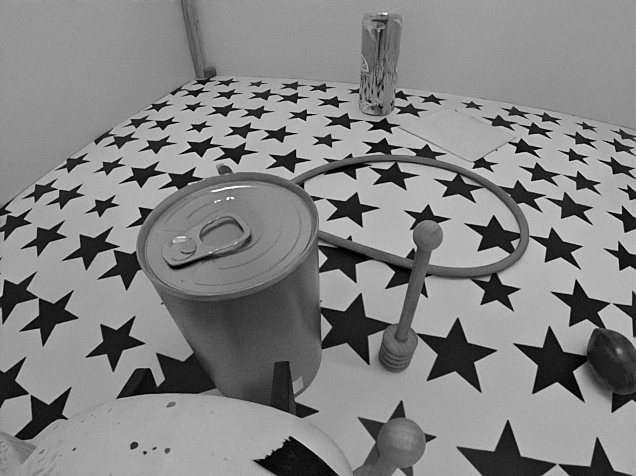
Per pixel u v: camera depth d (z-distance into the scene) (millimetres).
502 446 157
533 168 362
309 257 126
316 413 178
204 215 144
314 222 136
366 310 229
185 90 594
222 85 602
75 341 210
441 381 188
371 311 228
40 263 268
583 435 154
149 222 137
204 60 633
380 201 320
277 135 432
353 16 508
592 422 158
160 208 144
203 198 152
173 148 418
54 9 339
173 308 120
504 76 493
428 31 488
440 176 351
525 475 144
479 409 174
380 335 214
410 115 472
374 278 250
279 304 122
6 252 279
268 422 58
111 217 315
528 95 498
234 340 126
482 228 288
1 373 187
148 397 60
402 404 179
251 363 141
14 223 314
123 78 479
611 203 311
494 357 197
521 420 166
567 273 244
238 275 117
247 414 58
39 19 325
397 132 431
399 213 306
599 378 169
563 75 457
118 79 470
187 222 140
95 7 394
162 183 356
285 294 121
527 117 474
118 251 278
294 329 140
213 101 539
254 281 114
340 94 541
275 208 145
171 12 536
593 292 228
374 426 171
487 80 507
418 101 514
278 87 577
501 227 288
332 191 334
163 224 139
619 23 379
